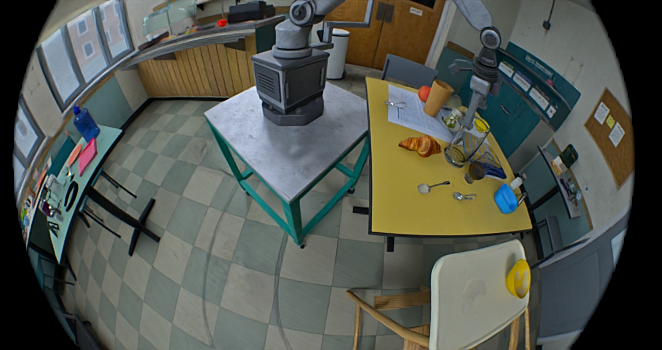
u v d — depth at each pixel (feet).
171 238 2.750
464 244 3.229
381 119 1.898
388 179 1.386
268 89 1.625
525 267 0.668
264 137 1.744
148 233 2.543
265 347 1.779
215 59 4.318
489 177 1.477
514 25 3.490
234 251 2.917
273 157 1.592
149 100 5.860
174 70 4.567
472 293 0.742
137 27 3.295
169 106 5.785
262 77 1.569
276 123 1.857
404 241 3.342
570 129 1.768
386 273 2.898
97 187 2.749
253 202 3.655
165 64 4.318
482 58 0.743
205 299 2.153
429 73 3.288
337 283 2.757
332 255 3.107
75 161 0.907
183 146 4.440
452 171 1.507
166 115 5.377
